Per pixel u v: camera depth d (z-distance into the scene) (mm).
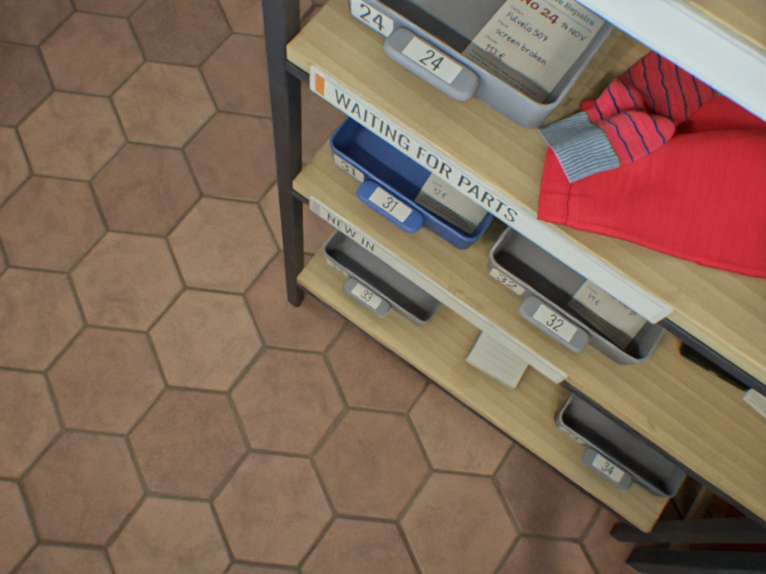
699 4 330
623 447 1047
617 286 552
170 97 1323
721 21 329
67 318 1196
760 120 578
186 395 1175
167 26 1365
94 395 1164
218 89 1336
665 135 542
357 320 1076
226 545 1118
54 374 1169
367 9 554
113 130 1297
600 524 1166
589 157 542
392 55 537
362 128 811
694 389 760
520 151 563
